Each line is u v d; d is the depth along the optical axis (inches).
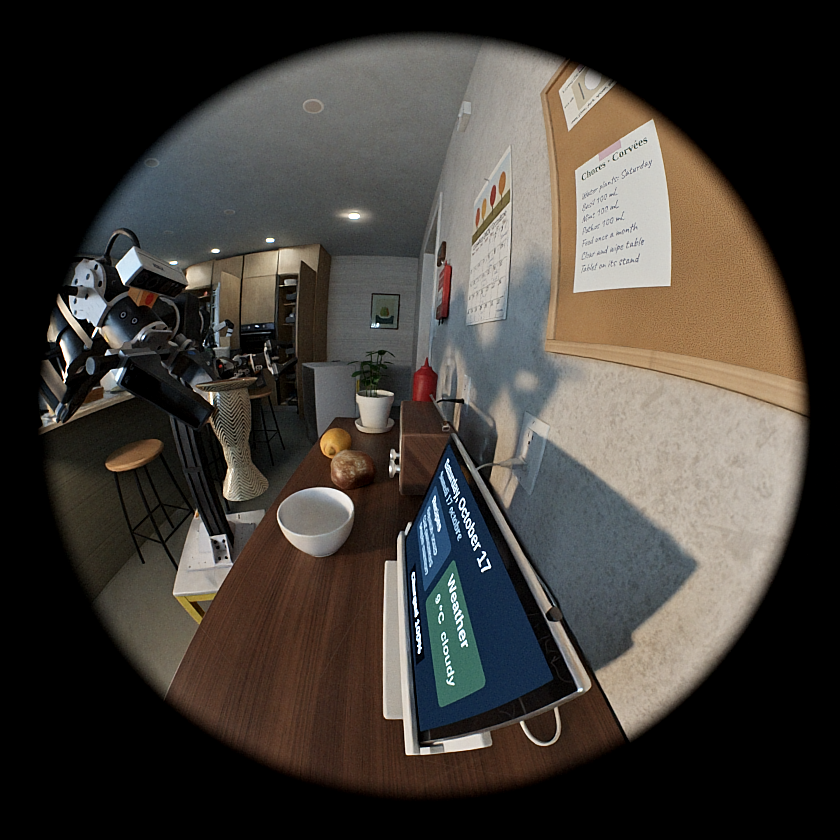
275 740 2.76
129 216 31.43
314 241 105.35
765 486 2.10
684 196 2.86
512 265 16.22
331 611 8.72
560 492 10.93
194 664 4.10
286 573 10.21
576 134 5.78
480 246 22.64
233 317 107.93
